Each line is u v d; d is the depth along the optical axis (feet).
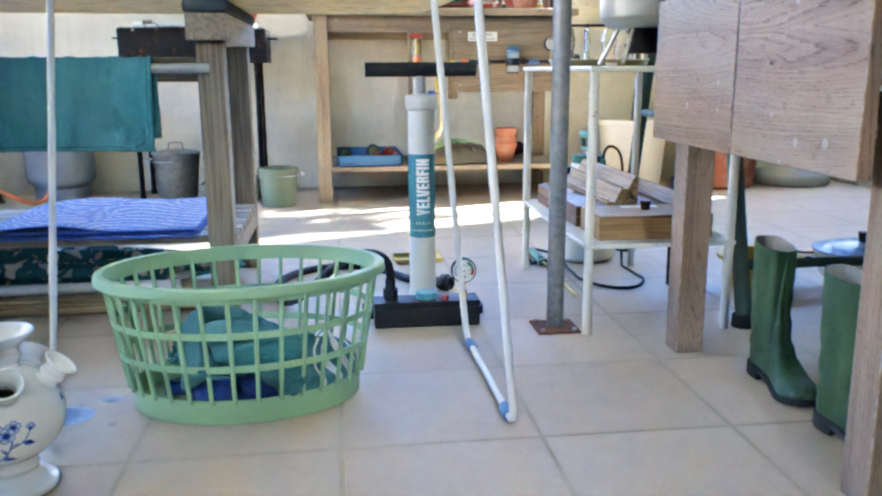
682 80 5.121
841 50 3.511
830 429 4.510
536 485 4.000
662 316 6.681
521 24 12.171
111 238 6.520
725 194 12.960
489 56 12.100
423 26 12.001
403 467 4.185
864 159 3.429
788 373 5.030
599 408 4.894
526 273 8.086
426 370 5.517
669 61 5.311
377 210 11.676
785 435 4.532
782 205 11.919
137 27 11.949
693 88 4.967
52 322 5.559
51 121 5.295
